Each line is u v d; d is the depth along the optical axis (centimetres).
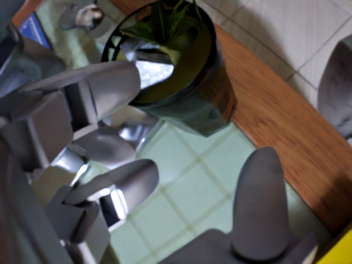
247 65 29.3
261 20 113.8
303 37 104.0
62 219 11.5
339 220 21.3
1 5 7.6
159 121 30.3
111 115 32.8
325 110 42.4
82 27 30.0
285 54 105.3
